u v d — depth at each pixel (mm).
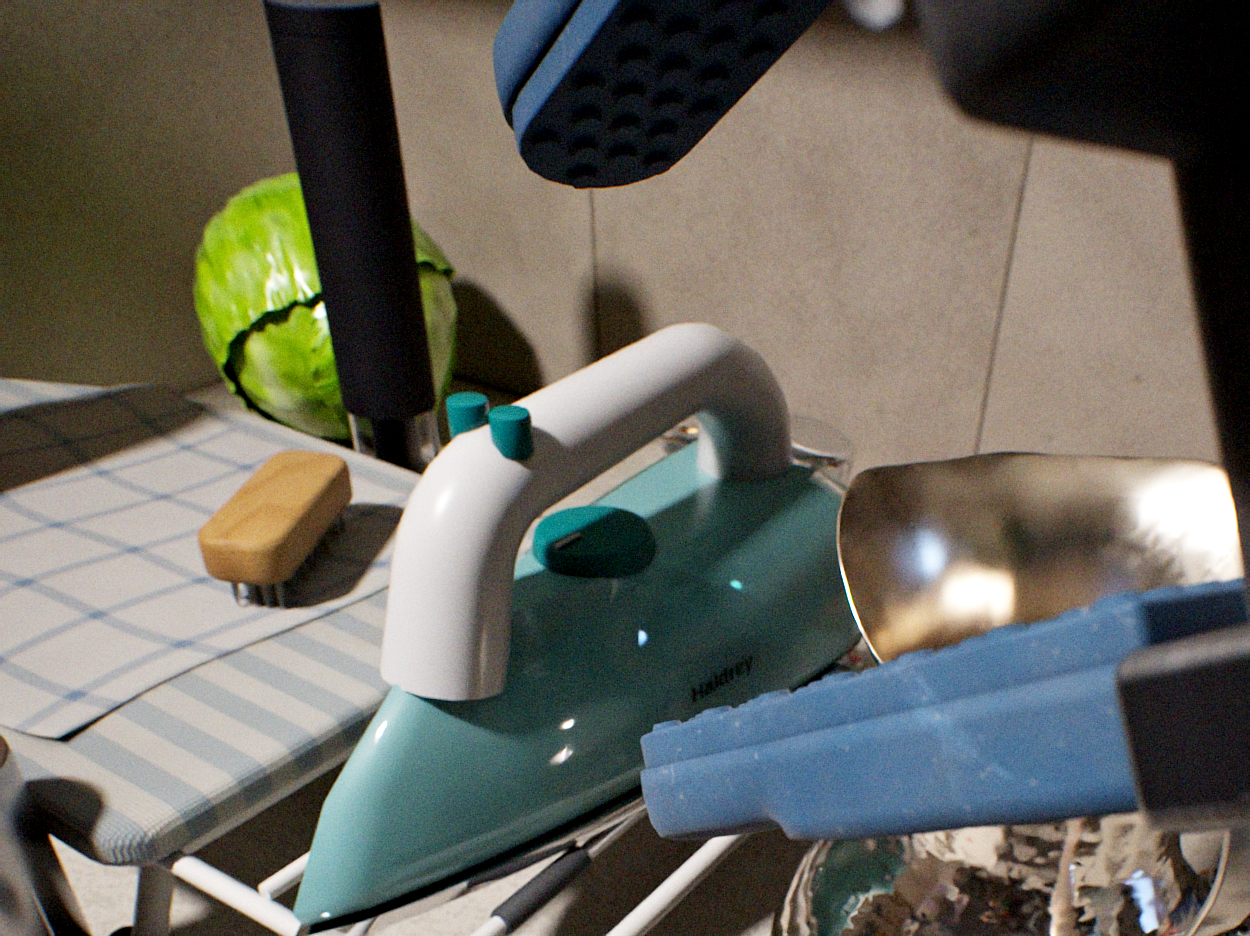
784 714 92
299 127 598
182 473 595
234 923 460
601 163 116
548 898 373
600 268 824
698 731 102
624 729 383
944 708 78
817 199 710
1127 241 625
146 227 848
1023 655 73
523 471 329
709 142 732
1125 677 65
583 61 100
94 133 802
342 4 576
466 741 348
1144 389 656
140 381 881
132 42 803
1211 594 70
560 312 863
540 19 102
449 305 805
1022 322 675
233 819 414
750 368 408
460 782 349
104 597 494
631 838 506
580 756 374
